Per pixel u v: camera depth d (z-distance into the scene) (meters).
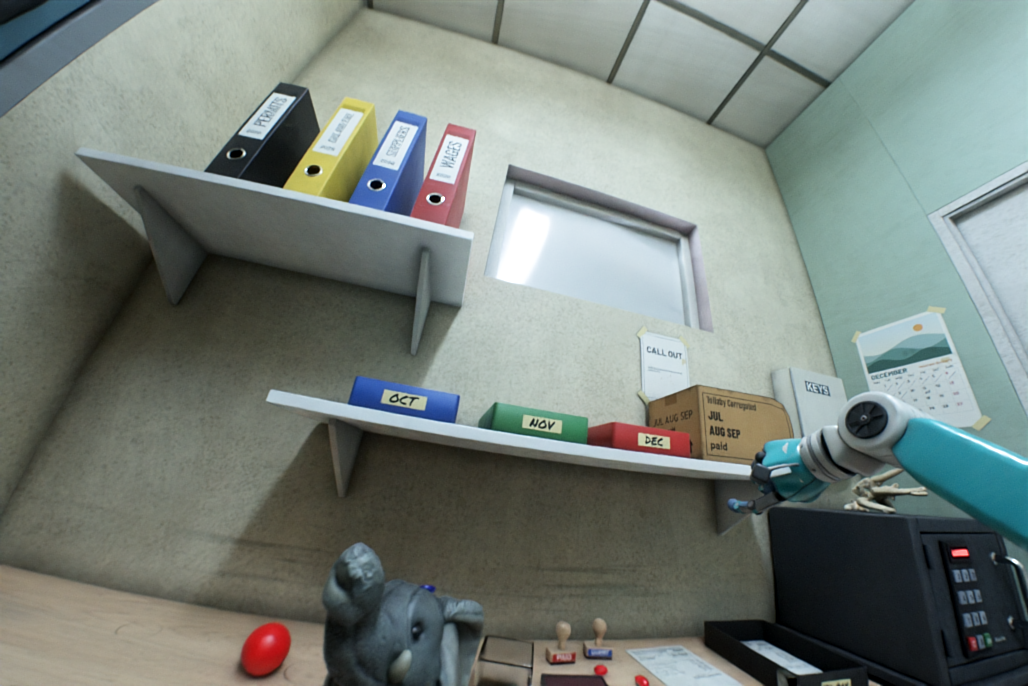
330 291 0.797
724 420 0.675
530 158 1.163
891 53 1.092
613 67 1.467
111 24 0.224
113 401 0.586
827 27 1.162
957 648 0.475
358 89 1.097
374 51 1.206
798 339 1.167
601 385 0.885
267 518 0.591
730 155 1.569
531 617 0.639
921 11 0.992
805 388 0.971
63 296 0.529
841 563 0.646
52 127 0.449
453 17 1.343
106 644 0.353
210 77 0.728
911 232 0.979
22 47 0.177
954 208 0.868
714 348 1.038
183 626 0.438
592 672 0.520
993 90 0.790
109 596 0.454
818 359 1.157
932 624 0.479
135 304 0.663
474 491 0.709
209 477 0.588
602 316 0.972
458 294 0.804
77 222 0.527
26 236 0.451
